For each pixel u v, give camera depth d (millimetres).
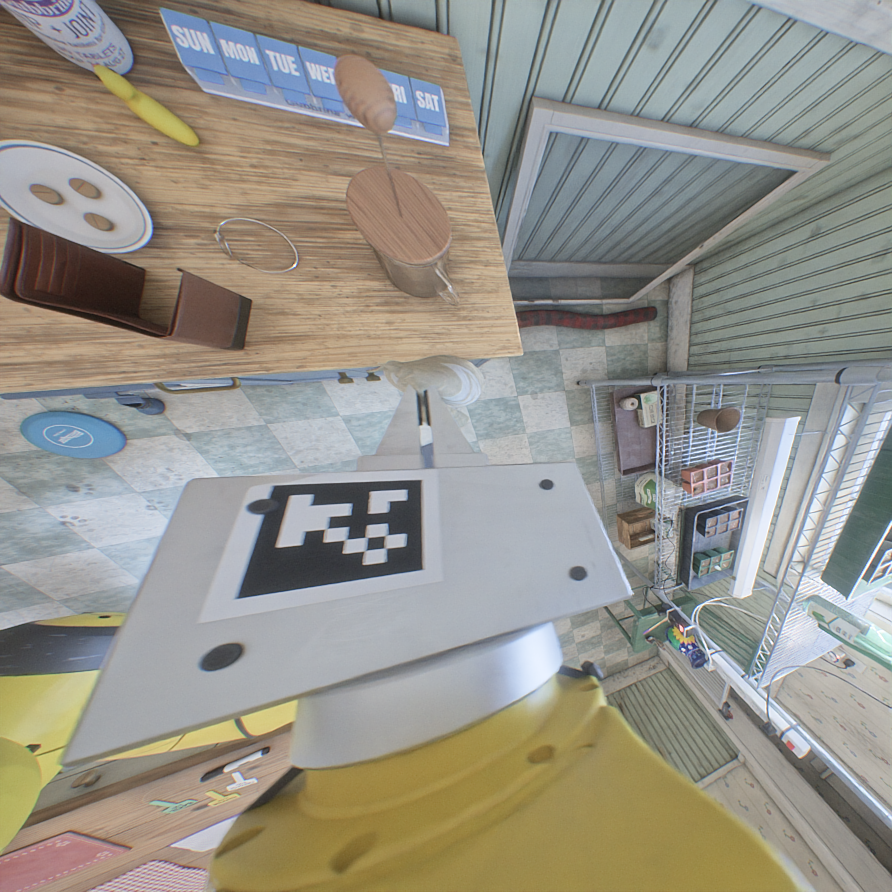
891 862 1595
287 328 368
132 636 58
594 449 1534
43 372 316
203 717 55
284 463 1082
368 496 90
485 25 316
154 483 978
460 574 85
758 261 936
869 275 719
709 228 850
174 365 348
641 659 2773
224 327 320
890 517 483
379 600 75
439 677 62
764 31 348
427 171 350
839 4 318
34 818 605
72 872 674
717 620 1618
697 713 2352
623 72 380
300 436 1062
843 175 653
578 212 699
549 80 381
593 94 407
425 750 58
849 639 598
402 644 71
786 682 1423
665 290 1293
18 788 140
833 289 789
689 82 403
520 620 82
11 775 139
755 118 473
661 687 2568
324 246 348
